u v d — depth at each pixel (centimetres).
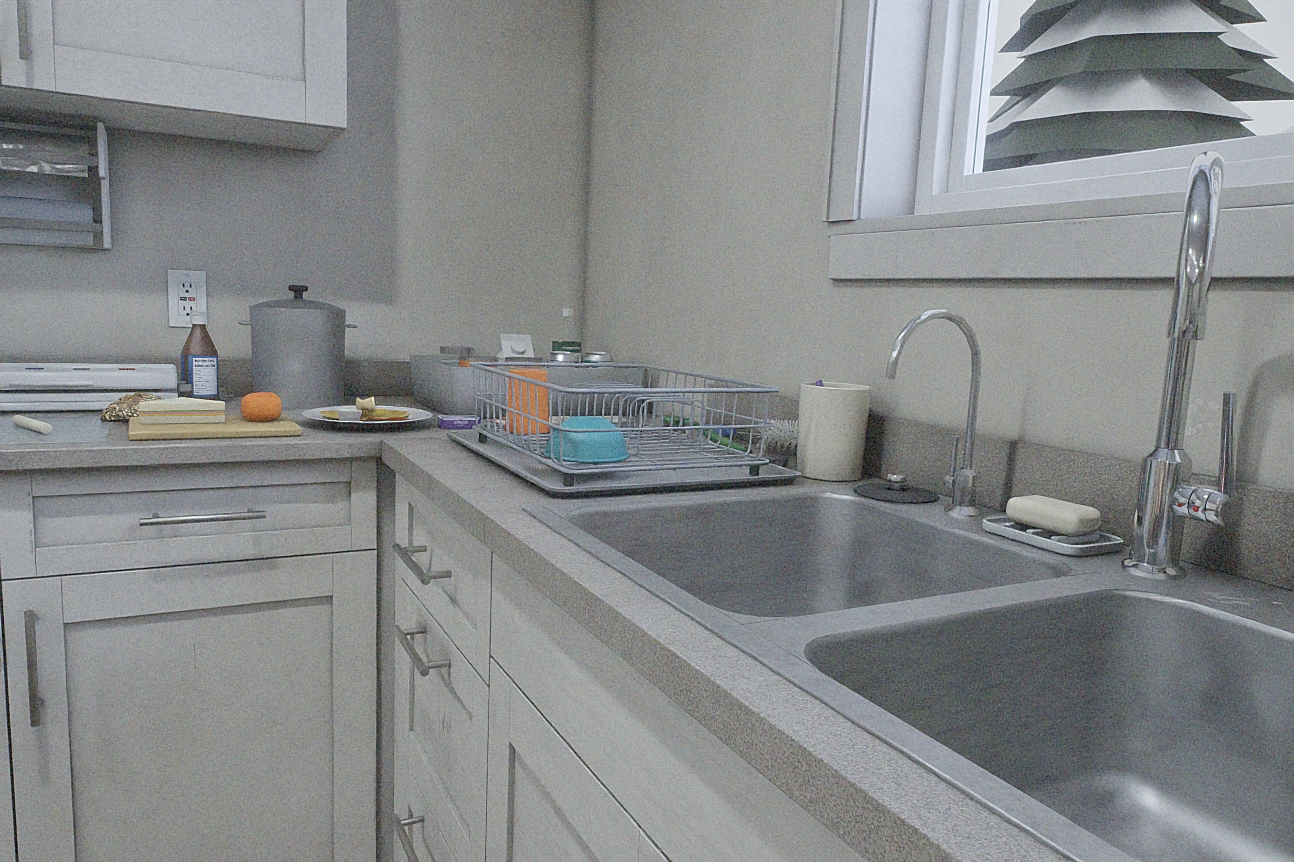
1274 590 81.9
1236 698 73.9
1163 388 83.7
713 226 170.8
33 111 160.2
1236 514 80.1
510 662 98.0
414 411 166.2
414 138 200.5
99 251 176.3
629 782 72.9
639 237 197.5
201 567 137.9
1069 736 79.6
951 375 120.0
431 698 132.3
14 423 140.1
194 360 174.2
